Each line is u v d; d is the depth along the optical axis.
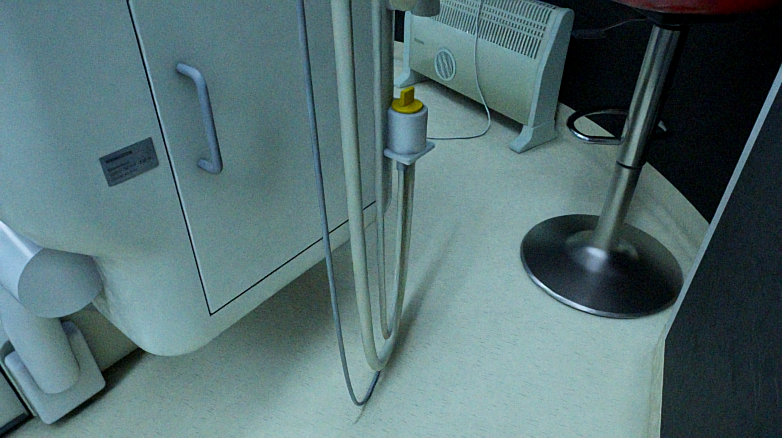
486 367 1.184
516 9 1.819
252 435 1.053
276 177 0.794
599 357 1.208
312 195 0.874
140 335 0.776
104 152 0.578
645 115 1.172
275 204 0.814
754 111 1.254
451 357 1.205
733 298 0.747
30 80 0.498
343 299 1.343
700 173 1.454
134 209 0.632
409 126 0.944
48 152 0.536
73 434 1.052
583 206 1.661
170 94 0.611
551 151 1.922
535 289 1.376
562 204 1.668
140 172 0.619
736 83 1.306
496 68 1.928
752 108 1.259
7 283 0.684
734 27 1.299
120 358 1.167
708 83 1.399
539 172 1.812
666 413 0.944
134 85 0.575
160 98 0.603
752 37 1.249
